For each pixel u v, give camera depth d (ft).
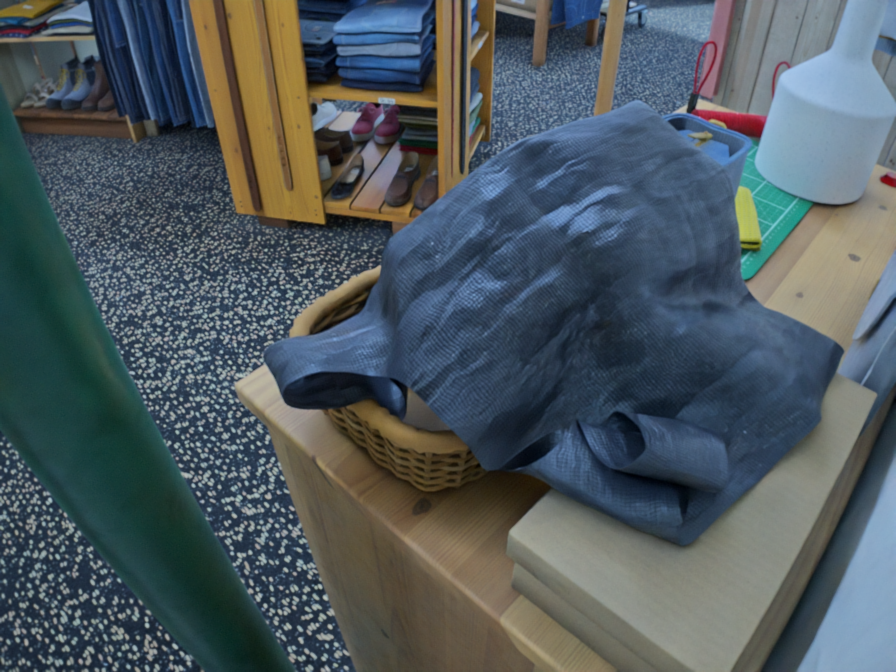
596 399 1.361
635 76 11.218
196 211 7.702
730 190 1.552
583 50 12.258
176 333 6.034
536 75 11.125
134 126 9.095
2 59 9.008
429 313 1.322
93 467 1.405
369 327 1.453
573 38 12.846
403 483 1.533
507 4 11.705
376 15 5.720
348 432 1.620
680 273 1.430
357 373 1.438
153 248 7.114
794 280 2.140
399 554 1.635
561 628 1.262
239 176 6.940
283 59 5.851
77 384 1.275
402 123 7.634
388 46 5.729
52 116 9.245
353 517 1.752
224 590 2.074
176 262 6.904
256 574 4.213
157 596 1.849
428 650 1.999
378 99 5.989
